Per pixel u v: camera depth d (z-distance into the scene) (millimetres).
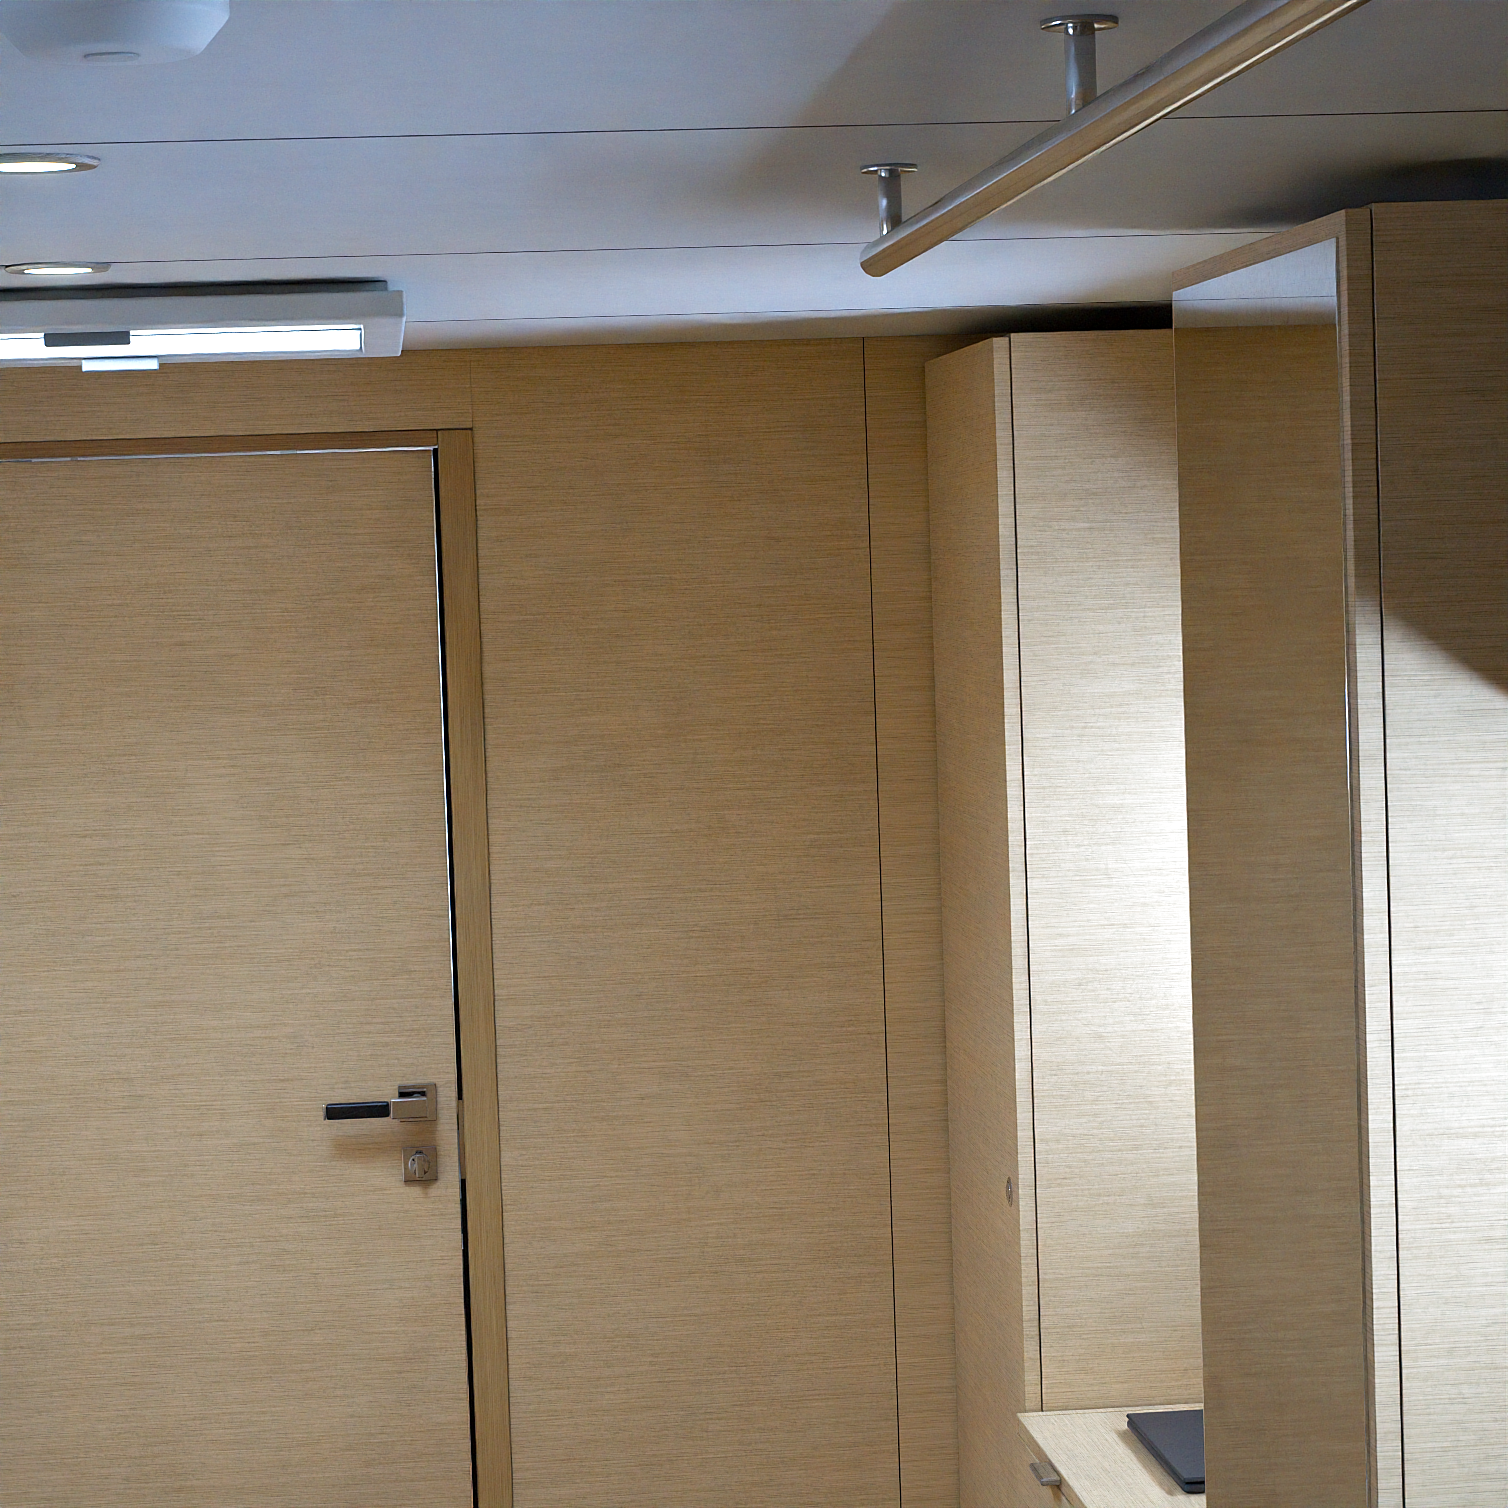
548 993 4813
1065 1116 4336
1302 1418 2994
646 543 4797
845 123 2383
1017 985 4324
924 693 4841
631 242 3235
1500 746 2763
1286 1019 2995
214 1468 4824
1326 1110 2878
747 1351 4861
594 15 1870
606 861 4812
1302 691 2901
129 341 3587
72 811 4765
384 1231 4830
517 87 2145
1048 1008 4327
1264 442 2993
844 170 2680
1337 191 2977
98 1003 4780
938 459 4727
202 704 4774
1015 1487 4441
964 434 4514
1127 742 4321
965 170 2709
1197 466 3238
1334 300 2760
